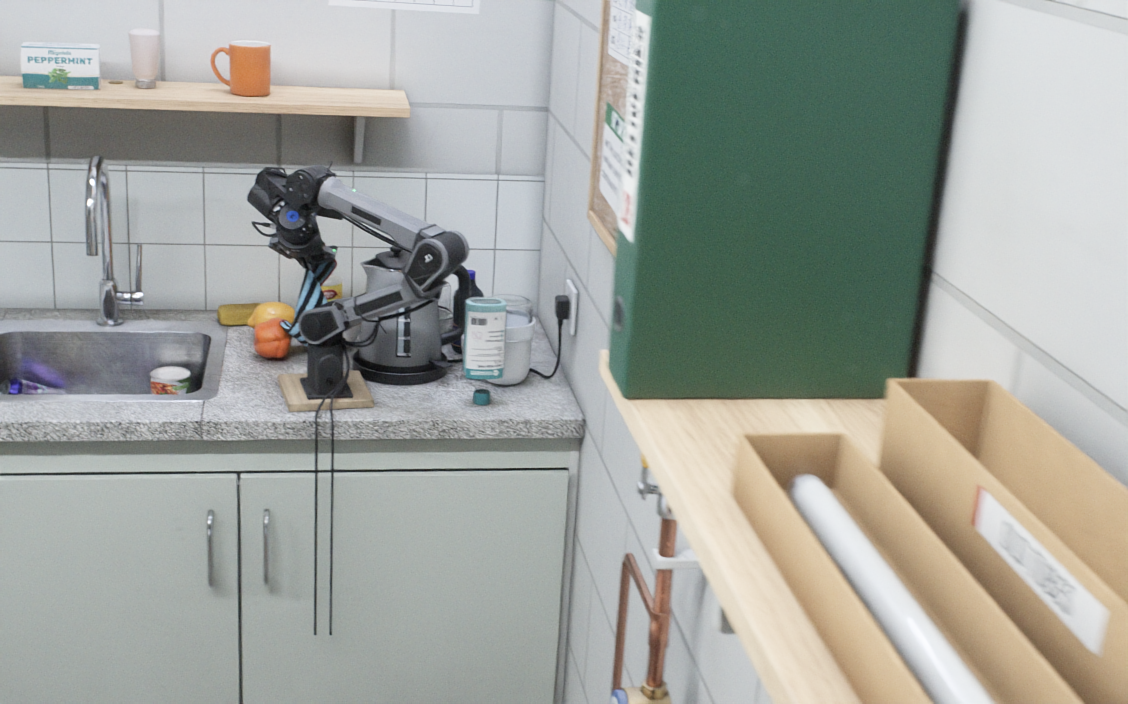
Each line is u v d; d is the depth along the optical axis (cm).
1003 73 106.6
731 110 110.6
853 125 112.6
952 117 115.0
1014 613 82.8
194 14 290.4
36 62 275.3
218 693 272.3
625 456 231.9
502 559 273.0
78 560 259.1
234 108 277.7
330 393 259.3
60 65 276.4
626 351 115.8
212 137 298.7
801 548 86.5
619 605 205.8
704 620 185.6
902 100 112.6
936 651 77.1
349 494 263.6
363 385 268.8
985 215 109.3
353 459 263.6
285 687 274.2
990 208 108.5
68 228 298.8
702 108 110.1
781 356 117.9
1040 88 101.2
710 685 182.7
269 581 263.0
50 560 258.3
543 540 273.1
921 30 111.0
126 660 267.0
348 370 262.1
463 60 302.1
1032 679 74.3
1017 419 98.2
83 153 295.5
